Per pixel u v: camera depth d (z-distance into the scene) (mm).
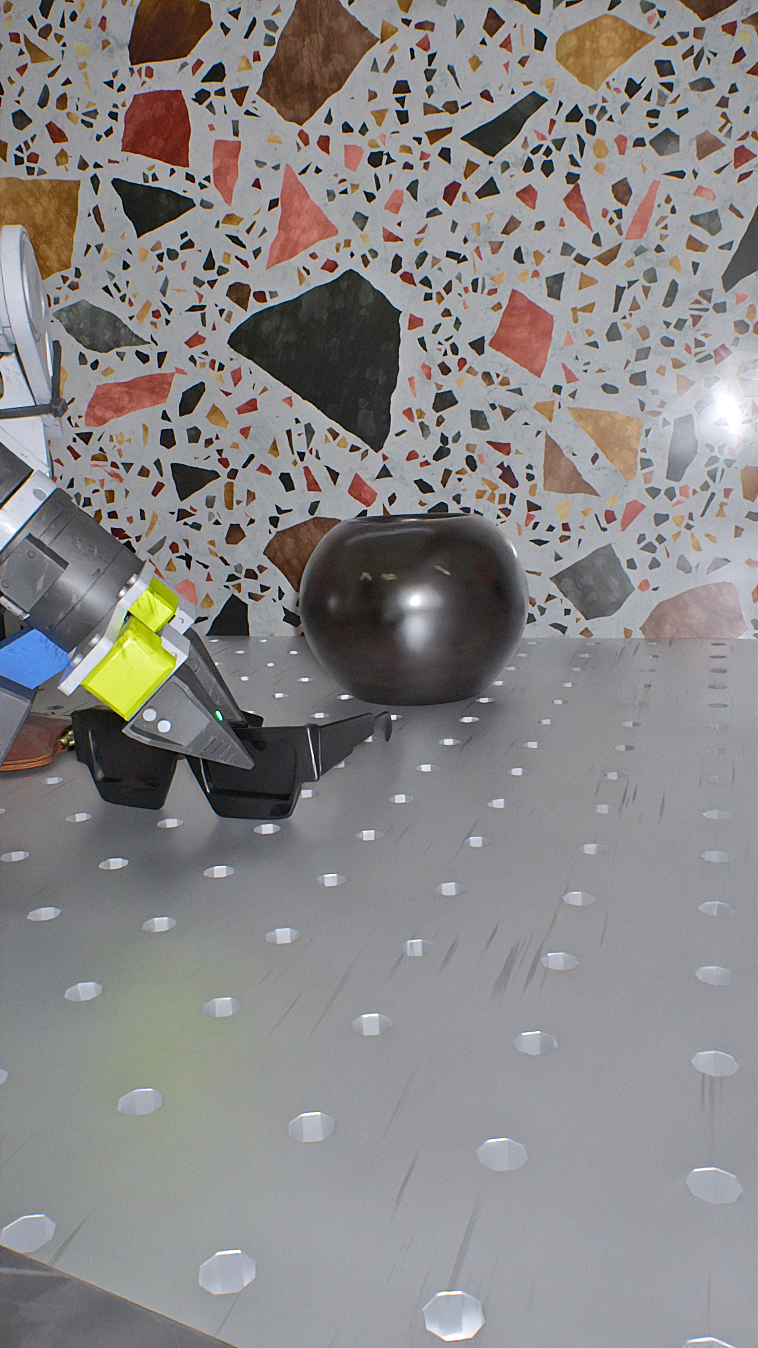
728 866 440
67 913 425
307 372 967
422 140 897
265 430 990
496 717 692
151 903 431
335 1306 225
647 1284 227
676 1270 230
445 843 480
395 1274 233
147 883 451
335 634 708
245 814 522
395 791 555
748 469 879
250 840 495
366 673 712
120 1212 256
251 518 1012
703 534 900
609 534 921
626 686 759
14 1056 325
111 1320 212
